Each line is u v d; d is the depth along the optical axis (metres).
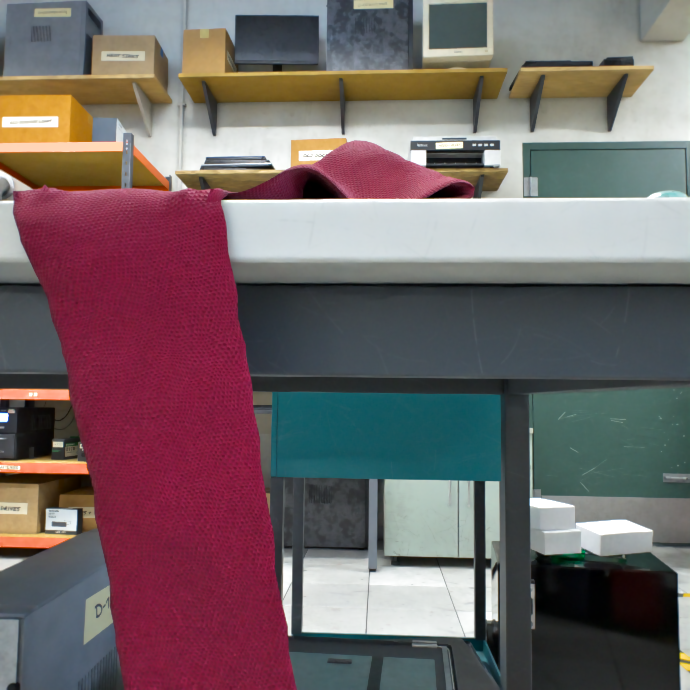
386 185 0.370
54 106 3.157
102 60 3.447
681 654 1.913
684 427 3.405
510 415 1.095
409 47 3.386
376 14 3.410
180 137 3.656
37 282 0.375
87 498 3.104
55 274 0.307
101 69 3.444
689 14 3.314
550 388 0.823
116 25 3.754
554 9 3.614
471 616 2.232
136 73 3.437
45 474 3.380
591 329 0.354
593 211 0.304
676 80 3.545
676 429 3.407
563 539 1.533
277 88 3.506
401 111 3.620
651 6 3.426
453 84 3.438
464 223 0.307
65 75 3.430
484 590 1.588
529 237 0.305
